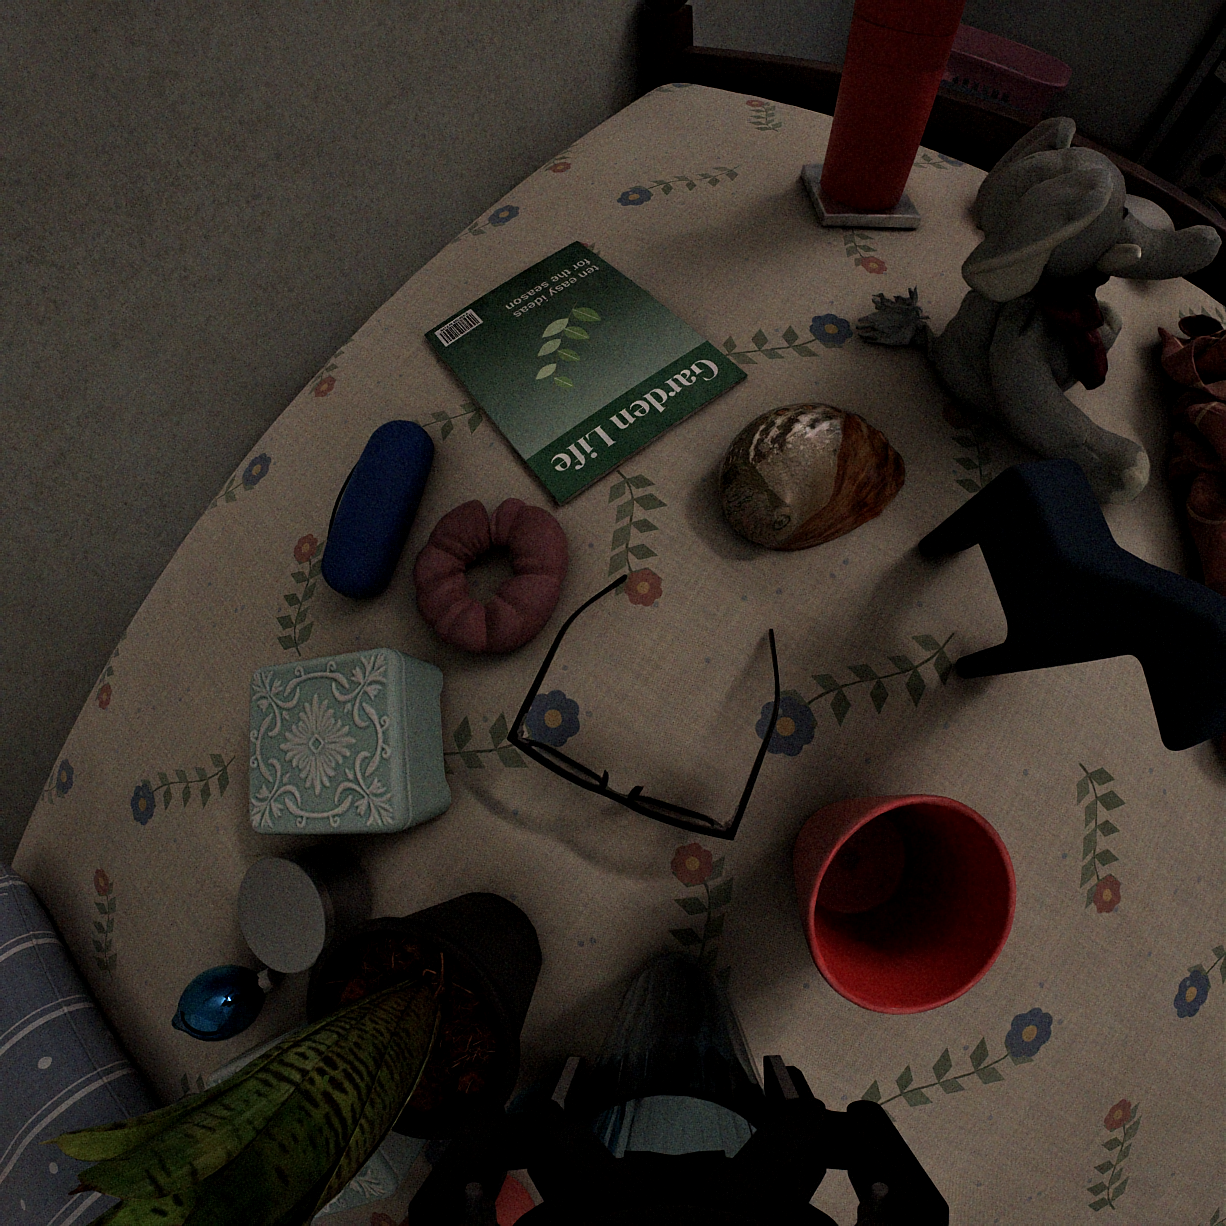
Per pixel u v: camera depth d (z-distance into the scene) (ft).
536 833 1.002
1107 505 1.023
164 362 1.222
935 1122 0.726
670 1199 0.277
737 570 1.103
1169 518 0.987
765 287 1.333
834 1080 0.779
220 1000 0.815
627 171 1.587
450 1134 0.544
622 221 1.487
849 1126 0.355
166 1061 0.911
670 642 1.077
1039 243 0.610
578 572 1.151
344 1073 0.409
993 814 0.889
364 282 1.674
